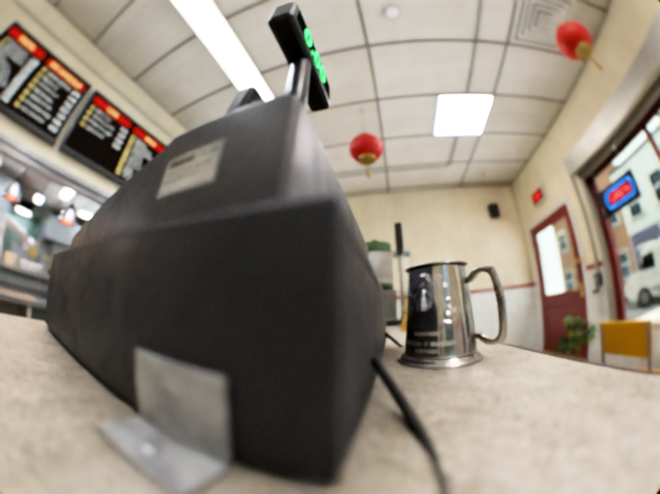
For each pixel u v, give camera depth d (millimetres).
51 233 3190
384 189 3696
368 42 1394
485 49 1239
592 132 1076
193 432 64
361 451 77
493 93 1659
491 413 90
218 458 58
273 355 68
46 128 711
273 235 80
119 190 174
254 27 1232
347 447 67
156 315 87
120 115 1334
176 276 89
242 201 115
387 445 80
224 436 61
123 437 50
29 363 61
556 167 1913
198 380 69
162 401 71
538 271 2567
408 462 64
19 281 618
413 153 2773
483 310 2874
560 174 1862
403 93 1884
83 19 591
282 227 80
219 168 129
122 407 77
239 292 78
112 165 1344
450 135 2370
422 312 248
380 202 3783
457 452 64
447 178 3268
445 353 217
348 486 53
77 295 123
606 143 982
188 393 69
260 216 84
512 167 2759
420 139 2504
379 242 1475
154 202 143
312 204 79
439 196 3532
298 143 128
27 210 3268
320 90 275
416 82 1737
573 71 1036
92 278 117
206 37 1187
